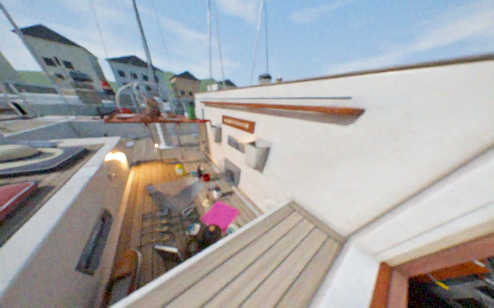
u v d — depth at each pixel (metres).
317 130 0.416
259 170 0.749
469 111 0.208
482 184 0.192
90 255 0.895
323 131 0.401
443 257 0.237
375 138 0.307
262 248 0.369
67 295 0.372
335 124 0.369
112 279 0.475
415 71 0.240
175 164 1.473
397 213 0.283
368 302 0.243
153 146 1.977
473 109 0.205
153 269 0.548
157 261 0.576
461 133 0.218
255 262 0.334
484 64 0.190
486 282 0.675
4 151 0.593
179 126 2.723
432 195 0.232
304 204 0.536
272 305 0.263
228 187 1.141
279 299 0.273
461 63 0.205
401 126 0.270
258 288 0.287
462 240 0.224
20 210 0.421
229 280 0.296
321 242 0.401
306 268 0.331
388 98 0.275
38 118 1.769
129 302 0.252
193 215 0.824
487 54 0.185
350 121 0.339
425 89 0.236
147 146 1.953
